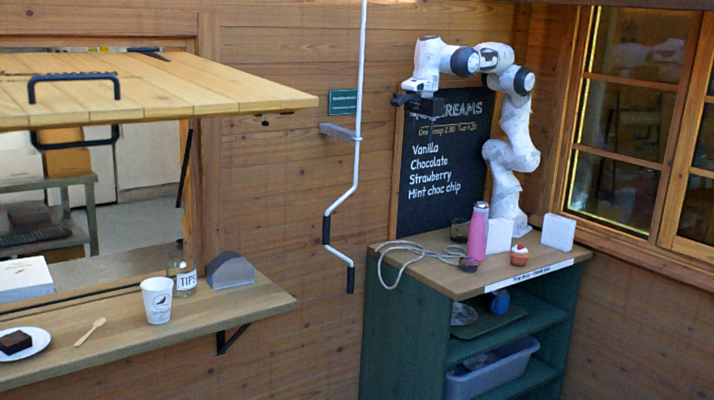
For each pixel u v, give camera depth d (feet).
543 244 8.569
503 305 8.534
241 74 5.054
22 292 6.563
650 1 6.445
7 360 5.101
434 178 8.592
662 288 7.905
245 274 6.747
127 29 5.695
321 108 7.238
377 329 8.308
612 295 8.486
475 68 7.022
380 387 8.445
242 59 6.501
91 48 18.805
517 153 8.363
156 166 19.027
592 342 8.846
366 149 7.794
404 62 7.776
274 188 7.155
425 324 7.505
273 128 6.937
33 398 6.168
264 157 6.969
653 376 8.176
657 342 8.063
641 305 8.167
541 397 9.428
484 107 8.797
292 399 8.193
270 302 6.400
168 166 19.251
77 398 6.438
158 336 5.669
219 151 6.556
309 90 7.078
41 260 7.197
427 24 7.829
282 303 6.396
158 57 5.560
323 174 7.508
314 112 7.196
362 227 8.103
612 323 8.547
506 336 8.087
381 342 8.278
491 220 8.142
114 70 4.799
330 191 7.639
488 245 8.073
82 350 5.391
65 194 12.991
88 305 6.148
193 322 5.938
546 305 8.985
